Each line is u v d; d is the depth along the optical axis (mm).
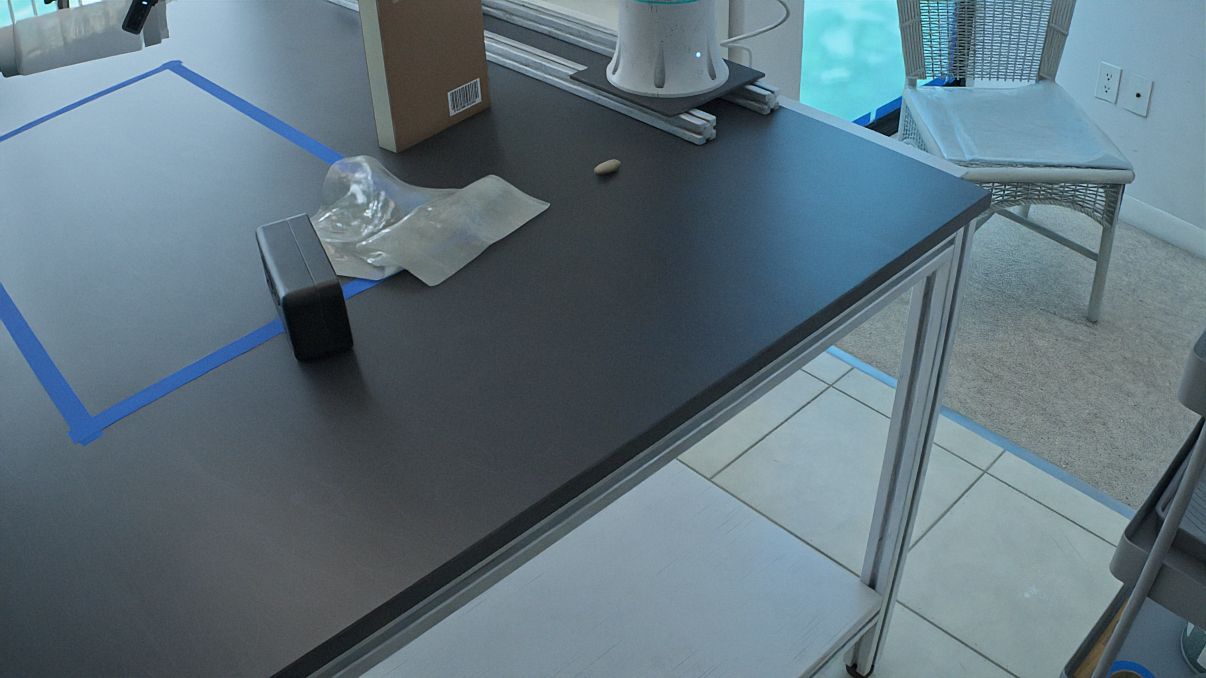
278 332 1006
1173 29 2496
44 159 1365
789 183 1205
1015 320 2521
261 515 814
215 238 1155
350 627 728
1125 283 2641
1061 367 2372
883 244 1098
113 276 1103
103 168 1322
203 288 1074
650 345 973
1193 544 1345
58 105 1524
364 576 764
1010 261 2729
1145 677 1517
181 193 1246
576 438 877
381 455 867
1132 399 2271
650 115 1327
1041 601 1838
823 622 1548
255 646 712
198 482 844
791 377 2374
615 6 2084
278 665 699
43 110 1515
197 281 1086
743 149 1274
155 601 743
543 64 1433
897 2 2473
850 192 1186
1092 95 2794
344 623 729
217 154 1326
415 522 807
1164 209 2779
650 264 1078
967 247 1225
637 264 1079
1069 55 2789
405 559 777
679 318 1004
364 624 737
